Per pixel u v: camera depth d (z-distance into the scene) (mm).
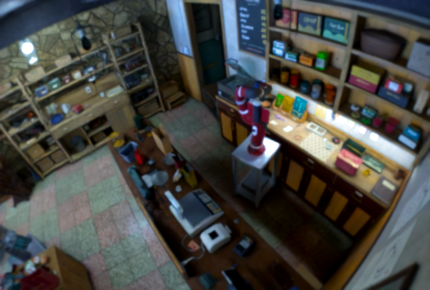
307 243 2280
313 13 1708
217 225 1590
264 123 2163
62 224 2854
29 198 3297
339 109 1865
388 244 875
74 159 3790
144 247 2518
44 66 3087
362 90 1549
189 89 4922
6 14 1797
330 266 2029
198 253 1557
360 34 1453
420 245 496
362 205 1800
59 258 1822
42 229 2802
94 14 3197
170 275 2233
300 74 2268
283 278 1314
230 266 1452
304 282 1278
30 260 1737
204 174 3274
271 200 2788
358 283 857
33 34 2727
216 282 1379
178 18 3775
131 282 2196
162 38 4179
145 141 2615
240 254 1449
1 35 2386
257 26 2410
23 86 2993
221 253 1535
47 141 3566
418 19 1072
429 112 1211
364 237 1828
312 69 1875
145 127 2826
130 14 3555
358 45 1503
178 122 4320
